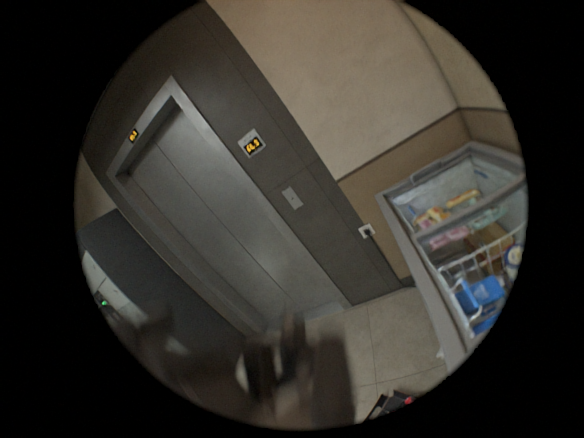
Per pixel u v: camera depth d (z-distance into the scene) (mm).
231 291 1910
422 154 1067
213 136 1196
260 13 893
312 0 837
